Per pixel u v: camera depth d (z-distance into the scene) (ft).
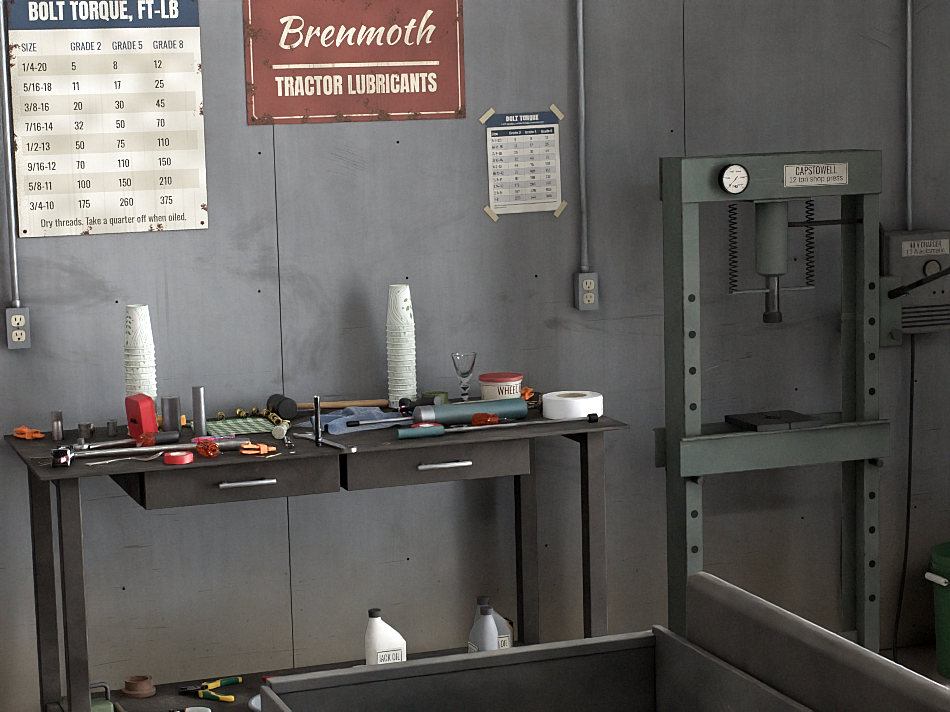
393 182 19.017
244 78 18.443
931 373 21.173
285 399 18.374
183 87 18.251
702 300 20.208
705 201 18.746
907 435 21.161
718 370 20.354
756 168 18.878
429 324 19.292
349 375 19.087
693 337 18.884
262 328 18.760
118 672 18.676
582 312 19.797
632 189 19.825
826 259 20.615
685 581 19.183
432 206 19.170
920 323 20.567
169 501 16.633
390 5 18.808
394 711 11.807
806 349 20.656
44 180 17.939
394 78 18.899
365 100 18.831
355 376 19.108
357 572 19.333
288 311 18.823
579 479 19.986
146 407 17.343
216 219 18.503
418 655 19.245
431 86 19.026
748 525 20.663
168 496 16.625
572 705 12.180
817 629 10.809
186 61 18.233
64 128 17.945
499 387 18.711
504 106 19.294
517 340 19.606
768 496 20.702
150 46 18.113
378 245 19.038
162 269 18.392
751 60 20.090
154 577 18.687
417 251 19.171
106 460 16.684
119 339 18.334
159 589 18.716
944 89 20.844
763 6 20.067
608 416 20.013
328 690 11.658
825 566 21.014
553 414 18.081
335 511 19.192
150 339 17.727
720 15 19.925
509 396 18.741
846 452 19.493
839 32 20.375
